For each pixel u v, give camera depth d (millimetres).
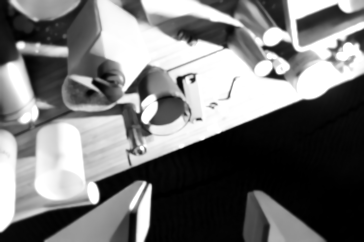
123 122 627
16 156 658
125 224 91
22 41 507
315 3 598
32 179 713
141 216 107
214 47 614
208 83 667
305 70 638
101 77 407
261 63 541
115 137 696
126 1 514
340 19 627
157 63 606
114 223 82
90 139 682
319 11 613
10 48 455
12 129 612
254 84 700
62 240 69
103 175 763
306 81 660
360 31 678
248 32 592
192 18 564
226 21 584
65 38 526
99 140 690
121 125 679
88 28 438
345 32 610
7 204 509
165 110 571
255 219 107
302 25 625
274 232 90
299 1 587
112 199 102
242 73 672
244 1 553
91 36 416
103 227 79
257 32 519
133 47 431
